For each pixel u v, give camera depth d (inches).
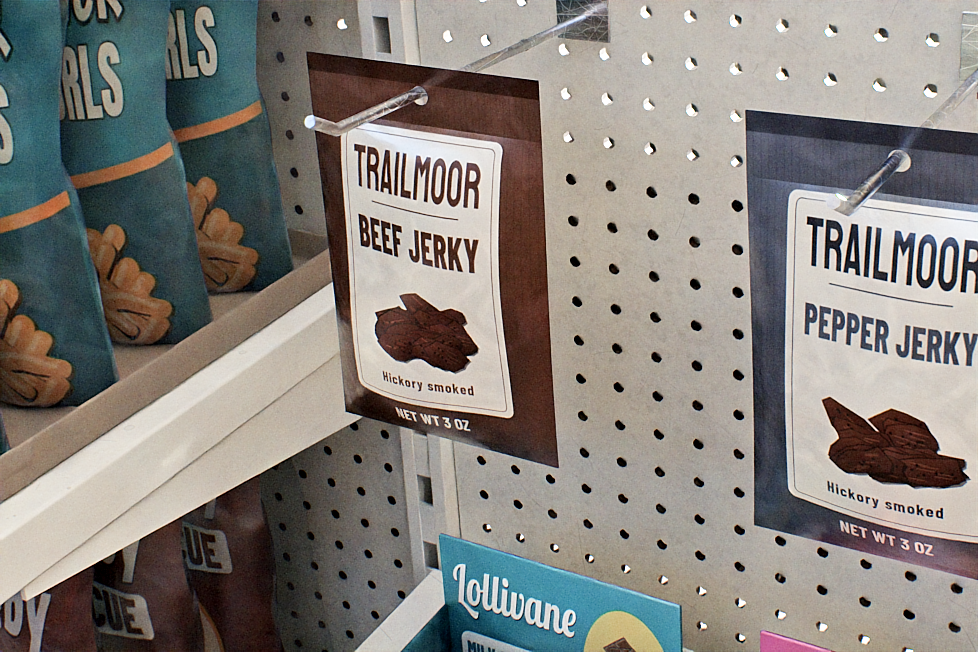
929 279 21.59
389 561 39.47
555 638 30.85
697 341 32.18
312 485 39.97
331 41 34.44
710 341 32.01
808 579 32.85
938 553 22.96
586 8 30.66
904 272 21.76
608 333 33.30
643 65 30.54
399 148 25.95
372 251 26.85
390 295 26.85
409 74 25.63
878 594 32.06
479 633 31.94
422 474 37.03
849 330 22.43
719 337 31.86
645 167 31.34
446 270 25.86
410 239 26.10
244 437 30.80
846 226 22.19
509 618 31.33
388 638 35.30
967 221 21.33
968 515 22.41
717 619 34.53
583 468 35.01
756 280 23.42
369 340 27.44
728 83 29.71
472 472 36.85
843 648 33.01
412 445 36.85
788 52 28.84
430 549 38.24
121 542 27.89
